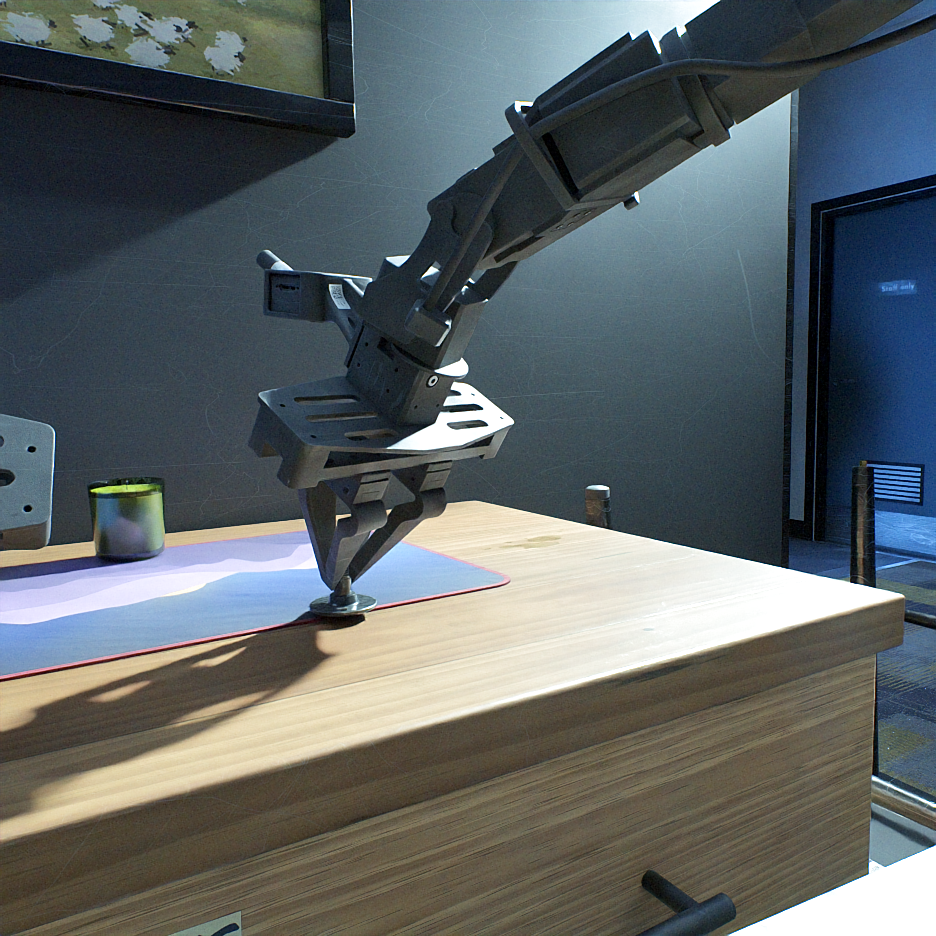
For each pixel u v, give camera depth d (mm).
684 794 390
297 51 741
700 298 1054
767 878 430
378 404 383
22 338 650
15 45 614
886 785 525
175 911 264
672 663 363
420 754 296
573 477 964
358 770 283
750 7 265
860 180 4553
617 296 979
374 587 495
